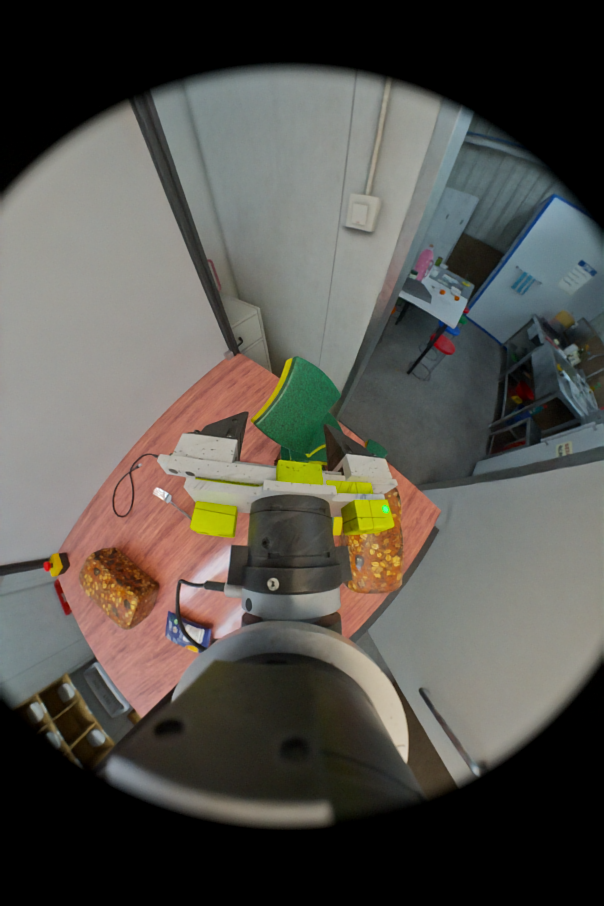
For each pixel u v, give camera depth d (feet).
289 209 1.118
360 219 0.848
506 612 0.644
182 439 0.355
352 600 1.118
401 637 1.292
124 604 0.822
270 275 2.140
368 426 4.778
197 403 1.787
